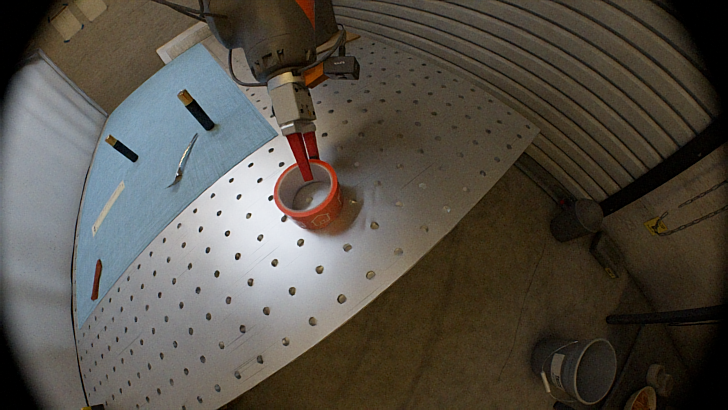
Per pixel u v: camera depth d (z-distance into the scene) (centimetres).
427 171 32.6
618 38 31.1
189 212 34.7
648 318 42.9
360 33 139.8
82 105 58.7
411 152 34.4
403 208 30.5
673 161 32.8
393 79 44.0
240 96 48.9
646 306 62.7
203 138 43.5
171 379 22.3
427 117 37.7
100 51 85.6
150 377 21.9
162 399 20.4
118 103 131.7
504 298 84.2
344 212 31.1
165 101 60.2
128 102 76.9
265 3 16.9
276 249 29.8
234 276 28.7
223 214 33.4
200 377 22.4
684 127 24.6
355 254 28.5
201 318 26.3
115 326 25.9
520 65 73.0
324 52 54.0
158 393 20.8
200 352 24.0
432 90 41.2
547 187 102.1
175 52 142.6
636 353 41.1
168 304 27.5
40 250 24.1
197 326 25.8
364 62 48.6
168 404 20.1
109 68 102.9
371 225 30.7
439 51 103.8
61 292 26.6
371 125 37.9
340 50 22.4
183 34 136.3
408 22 102.9
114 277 30.5
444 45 98.3
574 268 83.2
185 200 35.9
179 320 26.2
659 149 37.3
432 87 41.7
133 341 24.6
